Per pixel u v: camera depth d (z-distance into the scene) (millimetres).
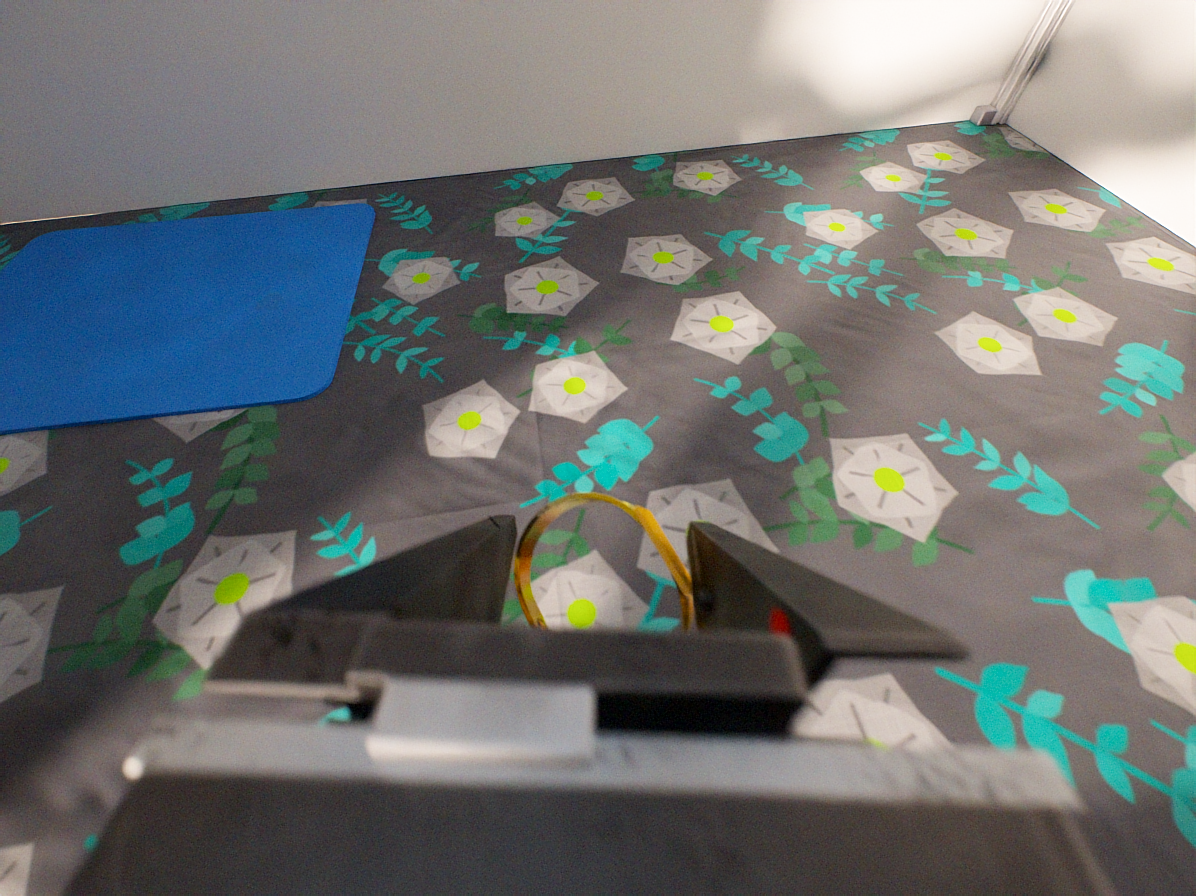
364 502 335
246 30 467
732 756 54
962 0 544
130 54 467
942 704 256
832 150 614
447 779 52
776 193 557
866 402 375
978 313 431
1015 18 567
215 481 348
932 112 637
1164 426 355
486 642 58
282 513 332
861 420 365
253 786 50
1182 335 409
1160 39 481
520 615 288
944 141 620
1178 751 241
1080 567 296
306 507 334
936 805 51
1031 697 257
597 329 432
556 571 303
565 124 576
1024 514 317
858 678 264
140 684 271
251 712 262
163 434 375
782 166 593
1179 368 387
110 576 309
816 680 69
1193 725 247
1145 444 347
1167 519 313
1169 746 243
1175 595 285
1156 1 479
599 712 59
